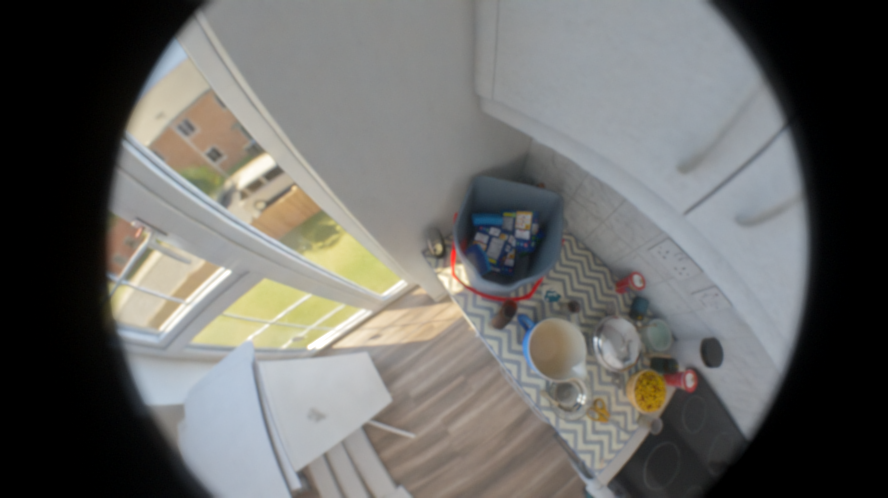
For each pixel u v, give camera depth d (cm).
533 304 61.8
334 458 92.3
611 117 19.1
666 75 11.4
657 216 21.8
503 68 27.0
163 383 30.1
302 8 12.2
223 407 36.3
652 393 35.6
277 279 62.6
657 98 13.5
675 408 38.7
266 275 57.7
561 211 48.7
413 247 69.8
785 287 7.5
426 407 114.7
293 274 66.8
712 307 33.8
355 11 15.7
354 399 78.5
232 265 46.5
